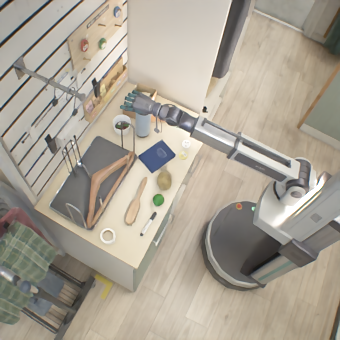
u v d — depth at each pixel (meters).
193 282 2.307
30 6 0.928
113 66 1.693
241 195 2.667
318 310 2.263
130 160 1.640
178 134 1.802
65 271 2.262
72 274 2.257
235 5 1.410
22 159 1.282
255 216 1.559
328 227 1.246
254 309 2.244
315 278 2.380
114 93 1.885
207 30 1.423
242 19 1.451
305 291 2.327
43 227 1.911
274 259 1.738
